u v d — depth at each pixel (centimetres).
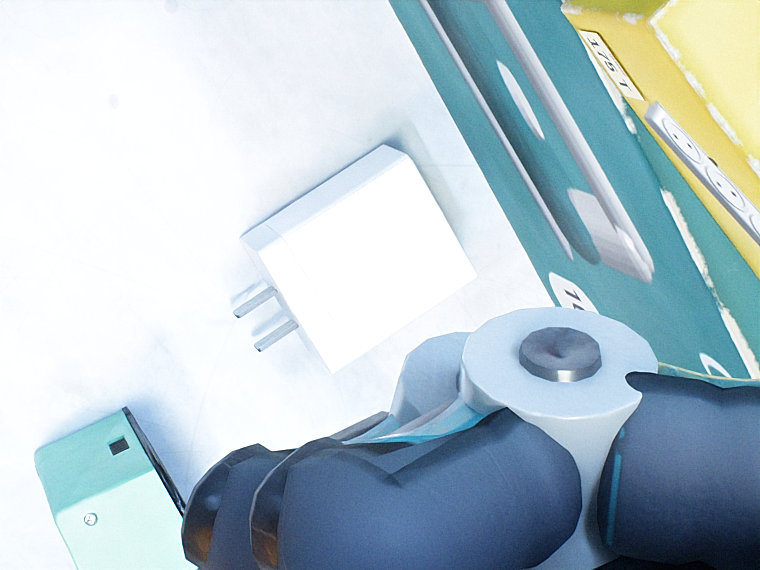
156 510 49.2
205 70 53.4
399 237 53.3
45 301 53.3
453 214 56.7
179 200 53.9
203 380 55.3
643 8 36.6
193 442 55.6
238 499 7.6
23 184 52.4
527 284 58.0
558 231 52.3
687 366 48.4
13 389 53.6
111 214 53.4
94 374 54.2
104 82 52.5
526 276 57.9
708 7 36.2
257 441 56.2
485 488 6.8
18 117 52.0
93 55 52.3
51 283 53.3
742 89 36.8
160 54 52.9
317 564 6.6
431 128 55.9
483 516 6.7
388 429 8.2
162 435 55.3
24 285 53.0
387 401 57.3
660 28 36.1
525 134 49.4
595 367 7.2
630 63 38.8
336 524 6.6
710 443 7.0
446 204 56.6
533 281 58.0
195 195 54.1
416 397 8.2
